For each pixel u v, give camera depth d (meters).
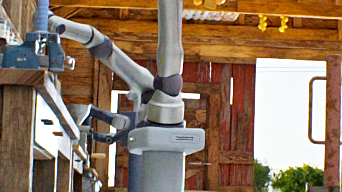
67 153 4.946
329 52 10.621
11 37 6.305
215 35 10.544
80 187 6.981
